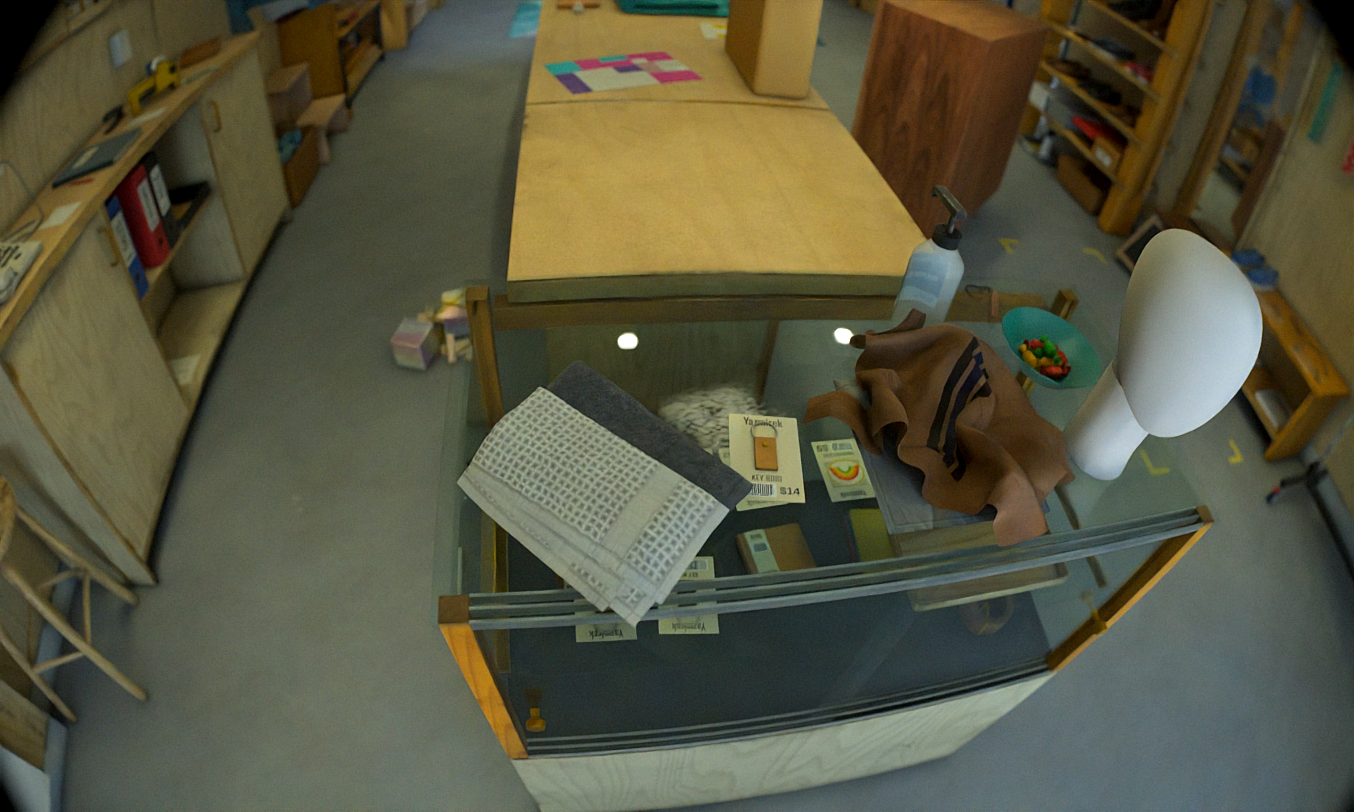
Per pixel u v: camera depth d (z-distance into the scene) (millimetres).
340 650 1442
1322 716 1387
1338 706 1402
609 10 1731
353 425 1878
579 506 593
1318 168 1829
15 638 1045
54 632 1231
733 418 716
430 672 1444
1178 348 528
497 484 616
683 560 578
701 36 1595
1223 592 1721
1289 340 1984
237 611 1455
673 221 967
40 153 1118
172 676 1302
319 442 1826
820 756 1118
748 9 1284
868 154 2328
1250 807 1229
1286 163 2028
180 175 1746
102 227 1178
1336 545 1743
